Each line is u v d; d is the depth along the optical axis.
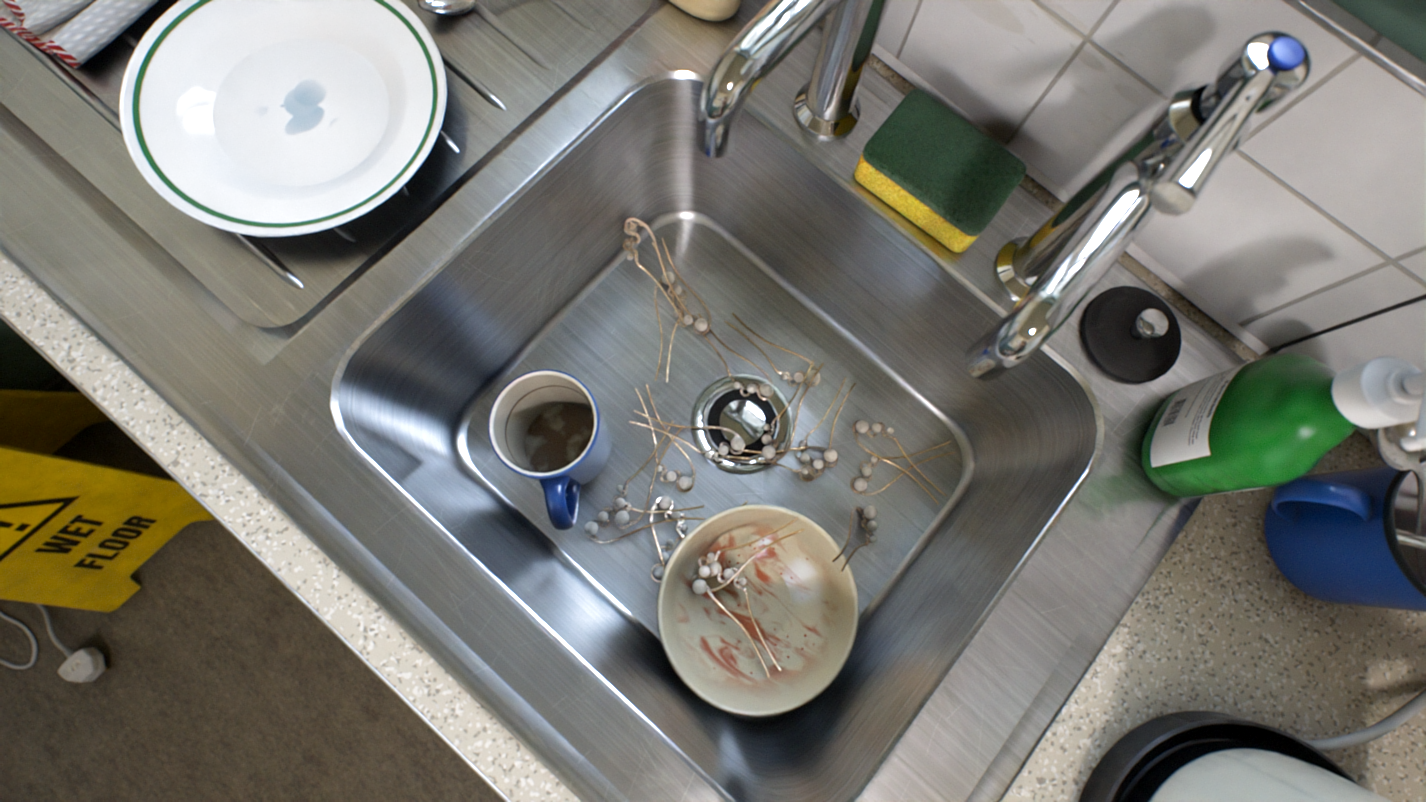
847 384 0.590
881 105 0.466
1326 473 0.406
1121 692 0.392
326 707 1.174
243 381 0.393
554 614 0.405
